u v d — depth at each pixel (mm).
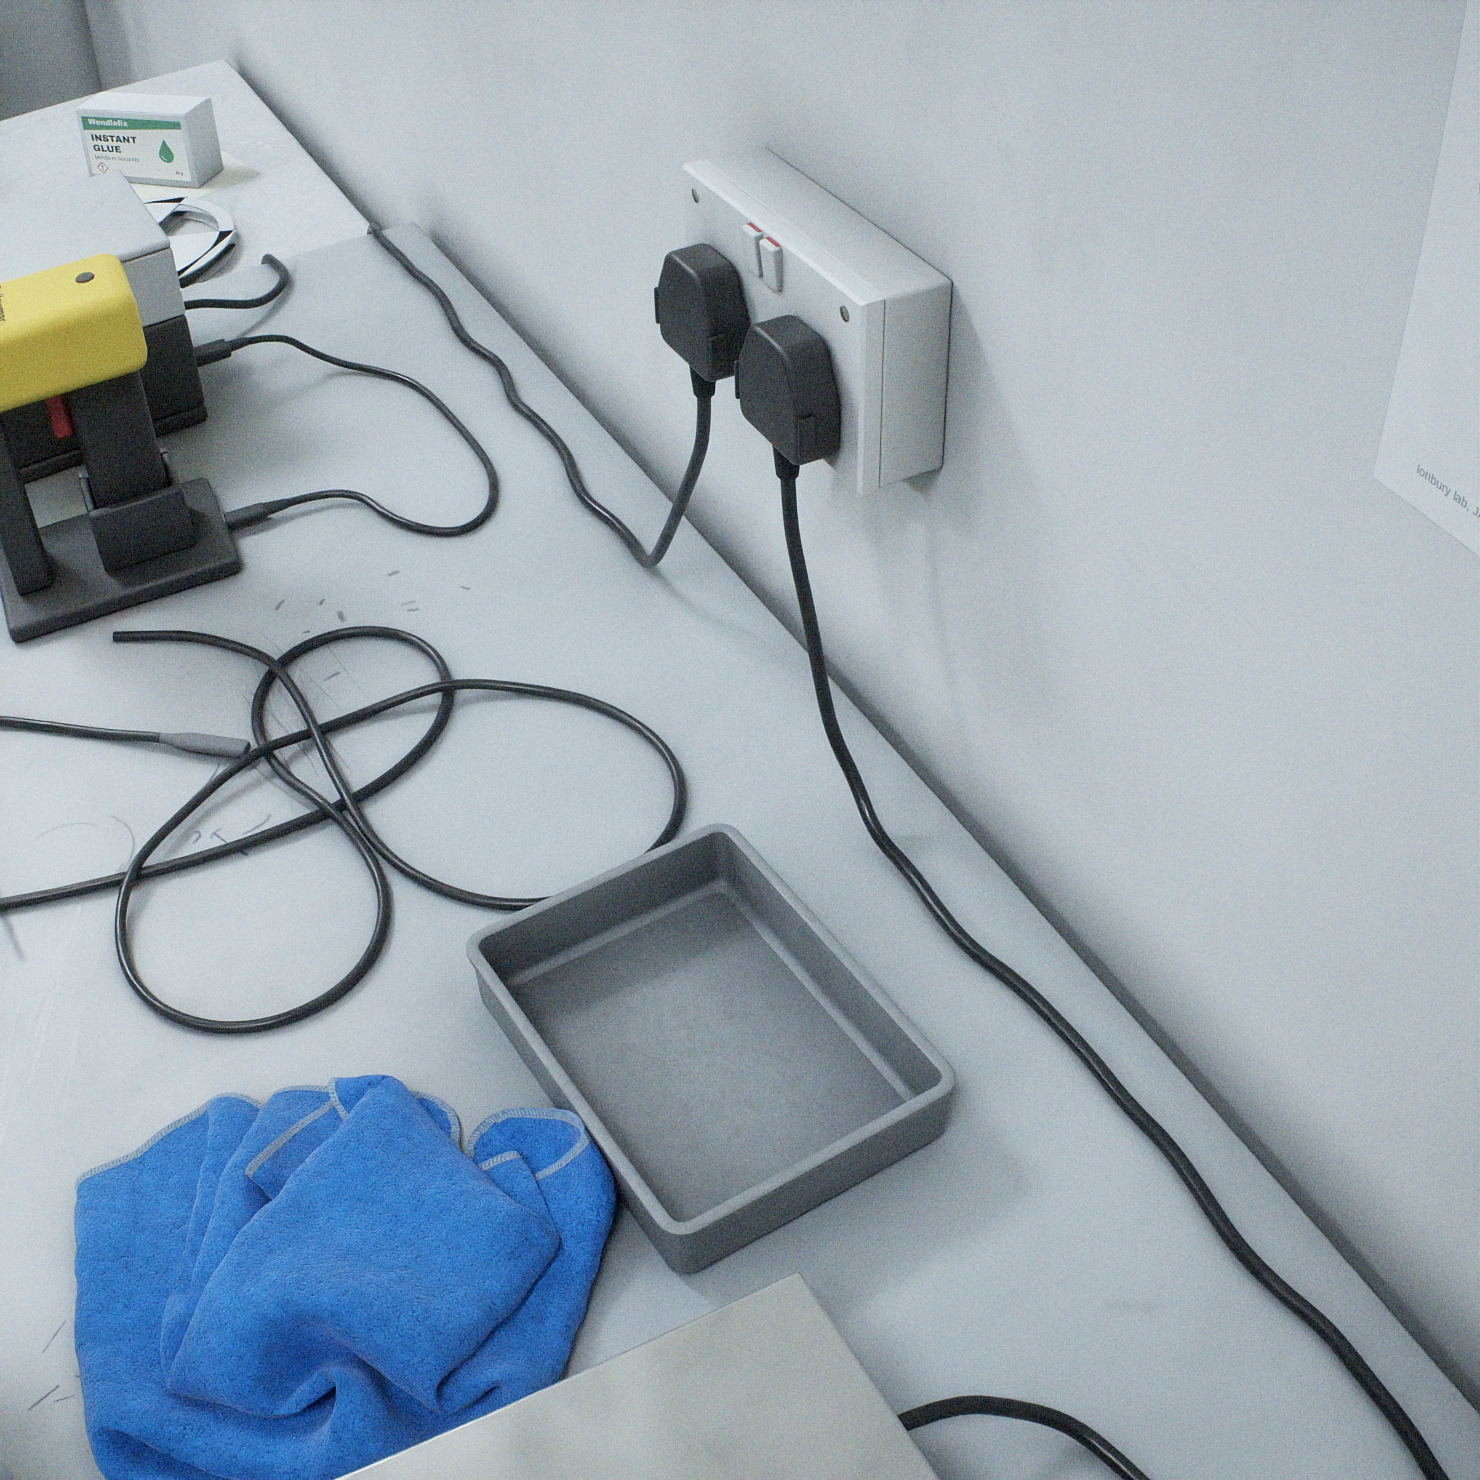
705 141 791
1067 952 721
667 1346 514
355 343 1103
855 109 663
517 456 999
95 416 857
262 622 893
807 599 739
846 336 653
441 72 1098
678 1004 703
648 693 846
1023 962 718
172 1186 639
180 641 884
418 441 1014
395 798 796
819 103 686
